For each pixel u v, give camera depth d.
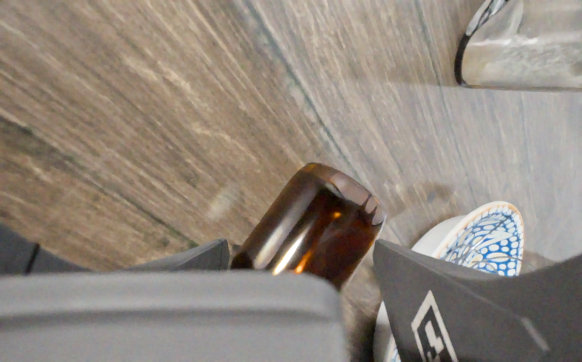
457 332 0.078
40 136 0.105
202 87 0.130
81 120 0.110
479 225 0.298
